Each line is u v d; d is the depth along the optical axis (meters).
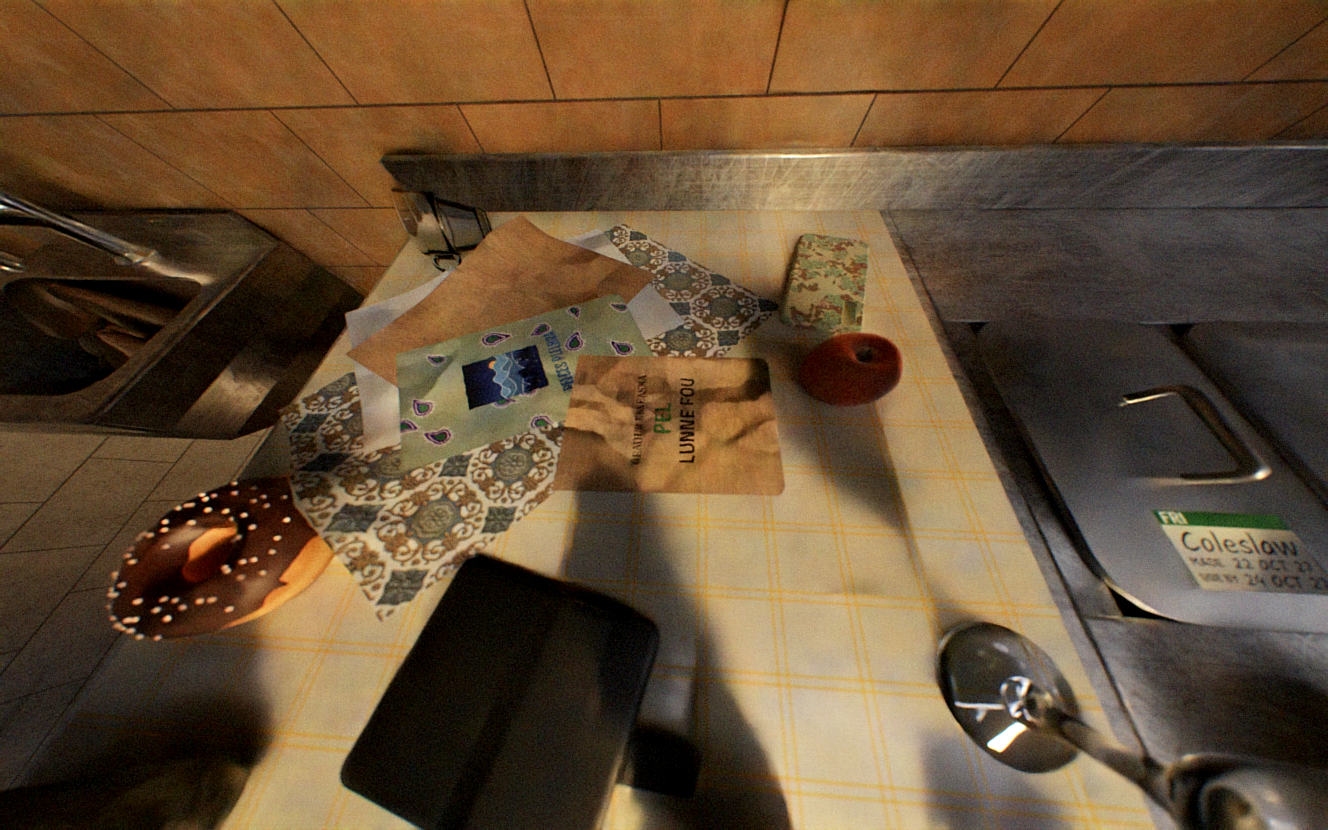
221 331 0.367
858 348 0.182
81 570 0.536
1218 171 0.275
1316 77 0.223
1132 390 0.207
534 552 0.181
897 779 0.134
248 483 0.171
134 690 0.157
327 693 0.154
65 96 0.266
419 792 0.134
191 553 0.160
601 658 0.149
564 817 0.125
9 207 0.324
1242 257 0.275
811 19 0.206
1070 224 0.305
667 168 0.293
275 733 0.148
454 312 0.271
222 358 0.369
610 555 0.179
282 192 0.348
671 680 0.152
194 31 0.224
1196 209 0.309
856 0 0.197
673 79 0.239
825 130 0.267
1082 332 0.233
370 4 0.208
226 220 0.375
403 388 0.233
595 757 0.133
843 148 0.277
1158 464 0.184
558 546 0.182
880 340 0.178
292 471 0.185
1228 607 0.153
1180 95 0.235
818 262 0.275
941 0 0.196
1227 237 0.288
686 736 0.142
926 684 0.148
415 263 0.310
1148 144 0.263
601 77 0.239
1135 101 0.240
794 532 0.181
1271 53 0.212
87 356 0.442
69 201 0.371
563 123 0.271
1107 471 0.183
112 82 0.255
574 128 0.274
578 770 0.131
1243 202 0.301
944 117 0.255
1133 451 0.188
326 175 0.326
